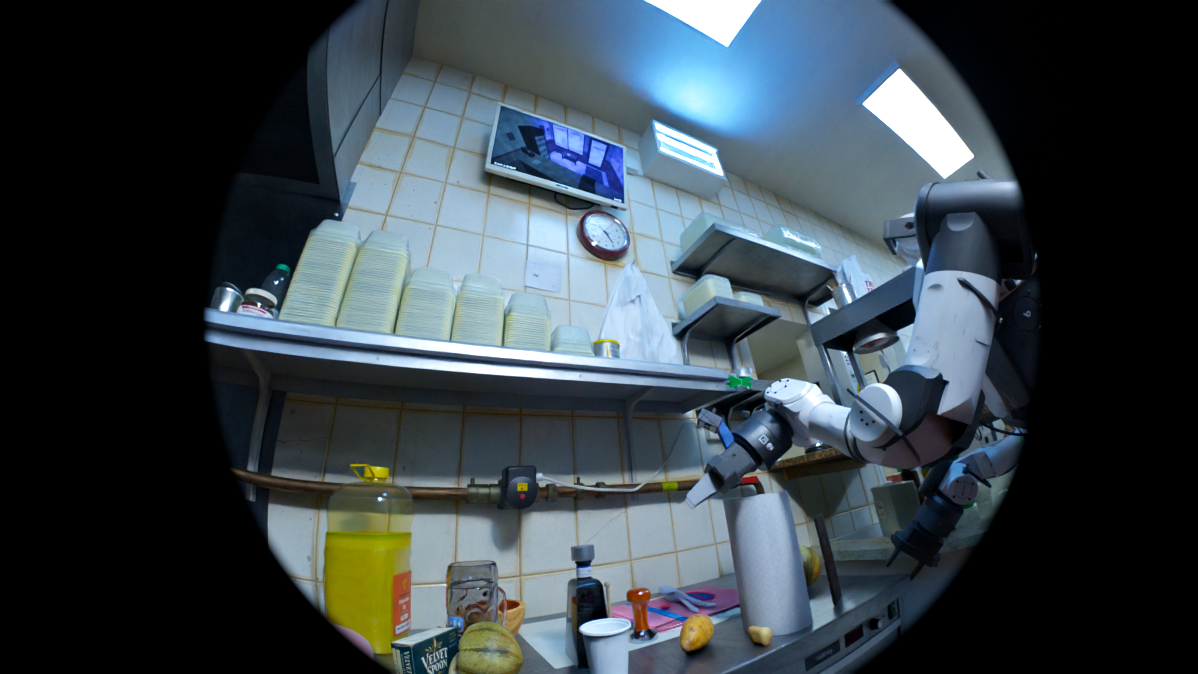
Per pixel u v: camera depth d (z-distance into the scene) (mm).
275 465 689
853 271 1600
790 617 532
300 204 967
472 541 818
